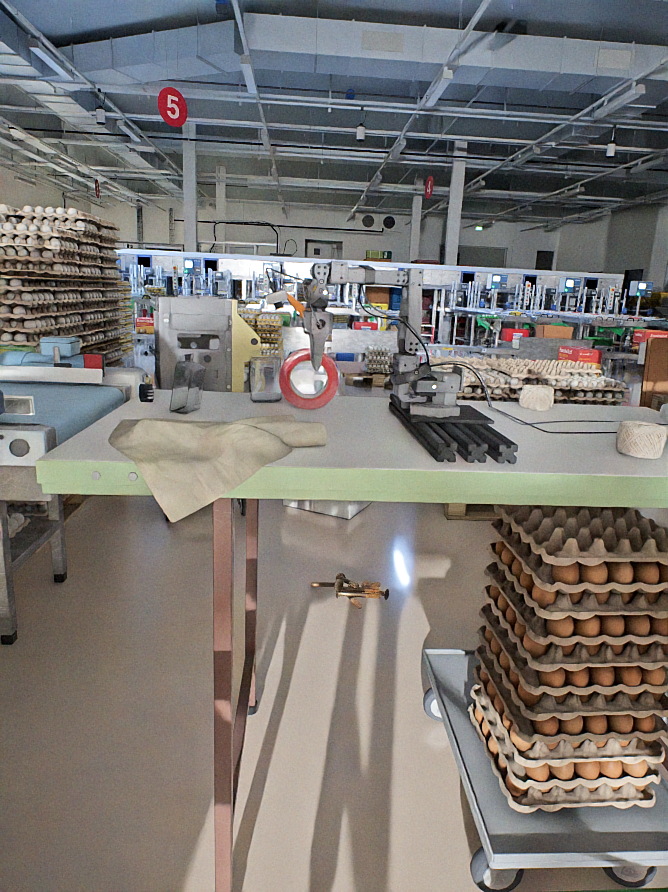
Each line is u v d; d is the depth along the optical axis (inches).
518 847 41.68
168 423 35.91
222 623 35.91
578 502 34.78
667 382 225.73
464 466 34.78
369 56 394.99
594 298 561.19
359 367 303.98
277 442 34.64
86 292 110.64
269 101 482.03
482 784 46.93
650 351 223.66
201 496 32.40
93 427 39.74
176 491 32.21
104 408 45.85
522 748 44.09
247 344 110.06
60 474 32.44
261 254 1308.24
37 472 32.34
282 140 718.35
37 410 40.36
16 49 426.65
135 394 53.15
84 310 108.40
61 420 38.64
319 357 39.86
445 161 735.17
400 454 36.72
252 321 273.49
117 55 437.87
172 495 32.08
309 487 33.48
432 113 491.47
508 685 45.05
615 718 43.41
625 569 40.15
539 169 743.11
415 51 395.91
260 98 481.91
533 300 564.23
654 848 42.11
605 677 41.99
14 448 34.79
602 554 39.83
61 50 457.59
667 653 42.94
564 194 800.94
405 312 40.66
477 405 54.65
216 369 109.41
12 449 34.79
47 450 35.60
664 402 214.78
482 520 119.15
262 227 1294.75
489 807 44.84
